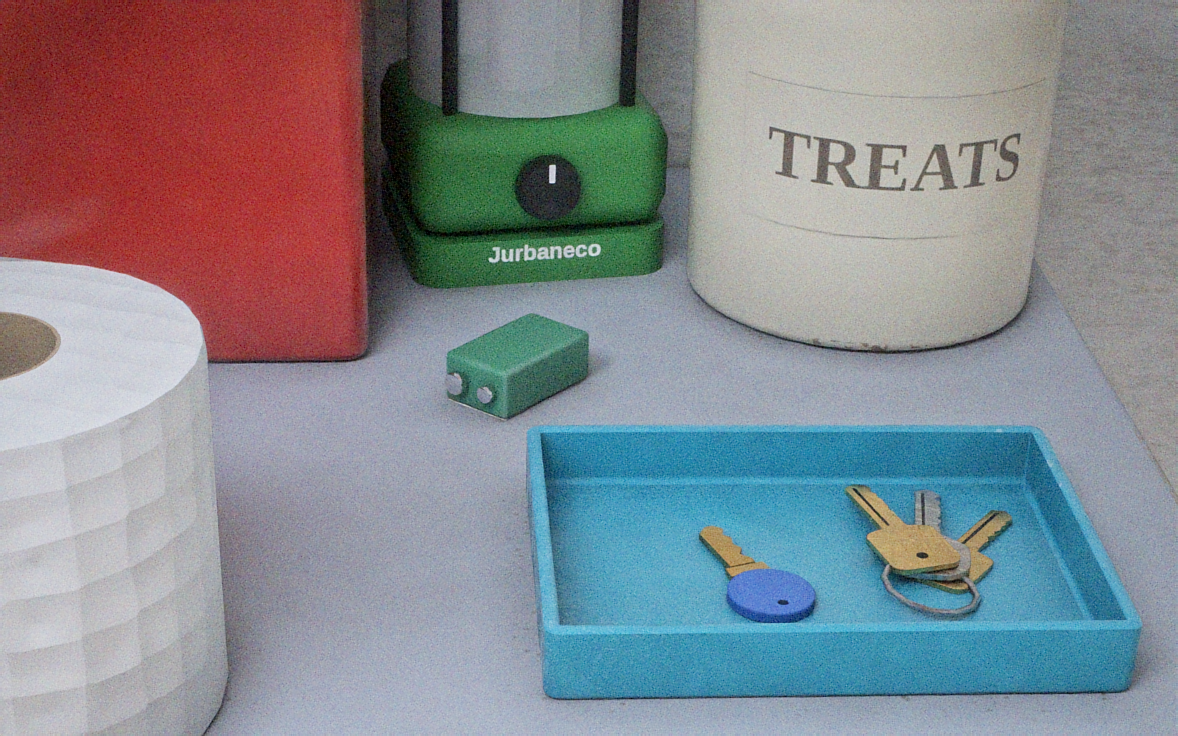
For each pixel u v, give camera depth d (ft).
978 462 2.267
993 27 2.363
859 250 2.486
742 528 2.179
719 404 2.439
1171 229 3.246
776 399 2.454
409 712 1.916
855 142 2.416
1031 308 2.694
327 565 2.122
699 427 2.229
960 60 2.370
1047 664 1.948
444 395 2.438
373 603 2.065
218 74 2.305
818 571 2.113
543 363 2.402
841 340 2.550
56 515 1.645
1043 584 2.105
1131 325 3.328
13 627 1.677
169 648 1.783
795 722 1.920
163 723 1.809
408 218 2.725
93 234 2.391
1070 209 3.219
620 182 2.666
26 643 1.688
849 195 2.451
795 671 1.934
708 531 2.153
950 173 2.442
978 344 2.598
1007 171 2.481
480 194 2.632
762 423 2.403
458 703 1.930
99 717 1.755
